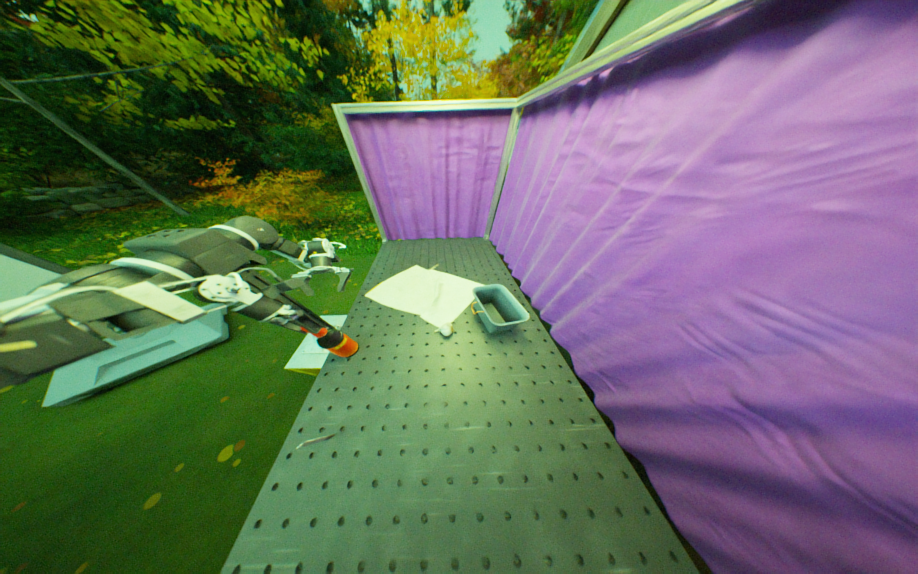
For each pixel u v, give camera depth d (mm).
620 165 369
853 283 167
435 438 407
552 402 457
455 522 315
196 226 3586
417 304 755
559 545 294
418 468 369
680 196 281
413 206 1088
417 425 426
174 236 351
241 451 876
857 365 169
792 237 195
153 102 4884
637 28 511
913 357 149
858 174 165
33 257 824
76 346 195
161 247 338
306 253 662
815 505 192
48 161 4288
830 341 182
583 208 463
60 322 185
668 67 286
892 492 154
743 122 218
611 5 551
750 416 229
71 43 3201
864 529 171
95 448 900
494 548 294
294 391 1089
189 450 884
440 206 1094
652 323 331
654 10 471
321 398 478
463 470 365
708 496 270
